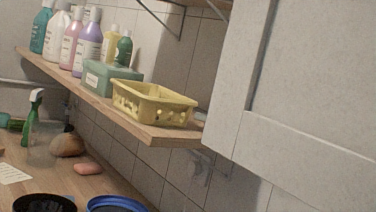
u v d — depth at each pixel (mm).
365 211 313
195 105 833
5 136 1564
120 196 1174
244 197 923
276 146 393
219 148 463
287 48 403
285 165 382
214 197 1010
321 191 347
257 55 428
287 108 396
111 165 1509
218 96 473
